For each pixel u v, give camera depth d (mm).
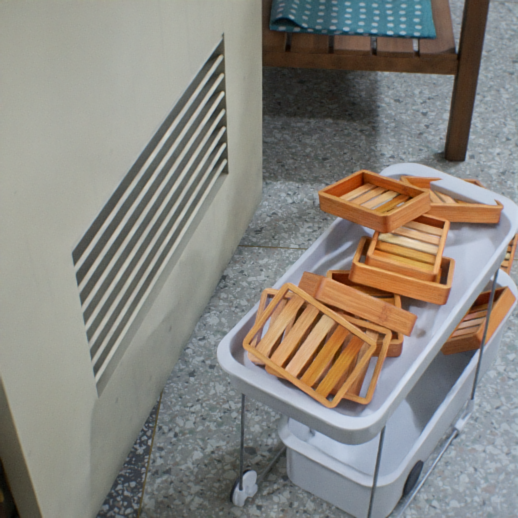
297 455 1357
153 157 1275
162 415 1503
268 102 2104
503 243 1243
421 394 1520
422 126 2042
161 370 1493
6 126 897
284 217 1833
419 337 1169
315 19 1872
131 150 1194
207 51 1374
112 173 1155
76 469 1247
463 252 1276
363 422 1042
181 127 1381
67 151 1029
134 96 1165
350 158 1962
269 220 1827
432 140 2007
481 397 1526
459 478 1418
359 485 1314
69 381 1167
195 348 1601
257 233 1802
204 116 1448
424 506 1385
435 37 1836
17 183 941
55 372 1123
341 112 2077
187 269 1507
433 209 1258
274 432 1480
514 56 2245
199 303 1606
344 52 1810
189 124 1381
